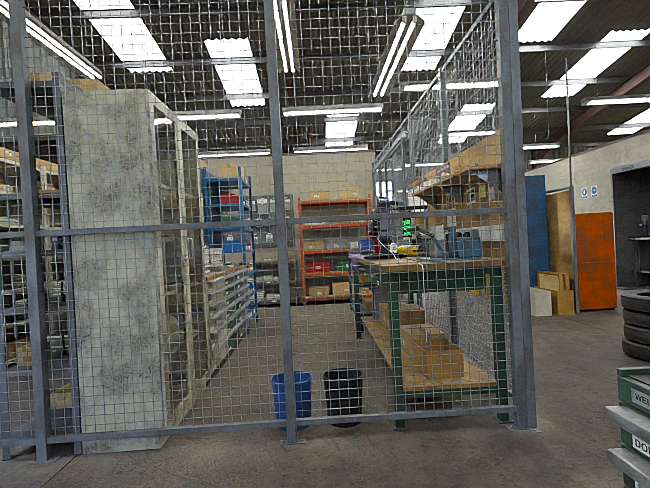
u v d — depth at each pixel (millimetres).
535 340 3910
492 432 2149
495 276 2178
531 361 2160
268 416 2491
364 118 13341
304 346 4127
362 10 8367
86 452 2154
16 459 2144
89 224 2144
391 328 2237
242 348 4181
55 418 2114
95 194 2143
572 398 2532
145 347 2158
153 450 2149
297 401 2150
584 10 9047
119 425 2158
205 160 7126
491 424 2239
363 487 1730
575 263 5047
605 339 3828
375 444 2084
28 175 2073
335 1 8340
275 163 2110
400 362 2240
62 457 2134
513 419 2286
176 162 2537
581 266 5121
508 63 2141
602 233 5125
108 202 2145
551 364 3189
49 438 2099
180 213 2555
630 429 697
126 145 2145
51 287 4292
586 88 12490
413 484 1733
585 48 10140
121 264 2150
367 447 2058
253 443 2163
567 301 5013
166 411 2165
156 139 3021
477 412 2164
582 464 1823
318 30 9171
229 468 1933
